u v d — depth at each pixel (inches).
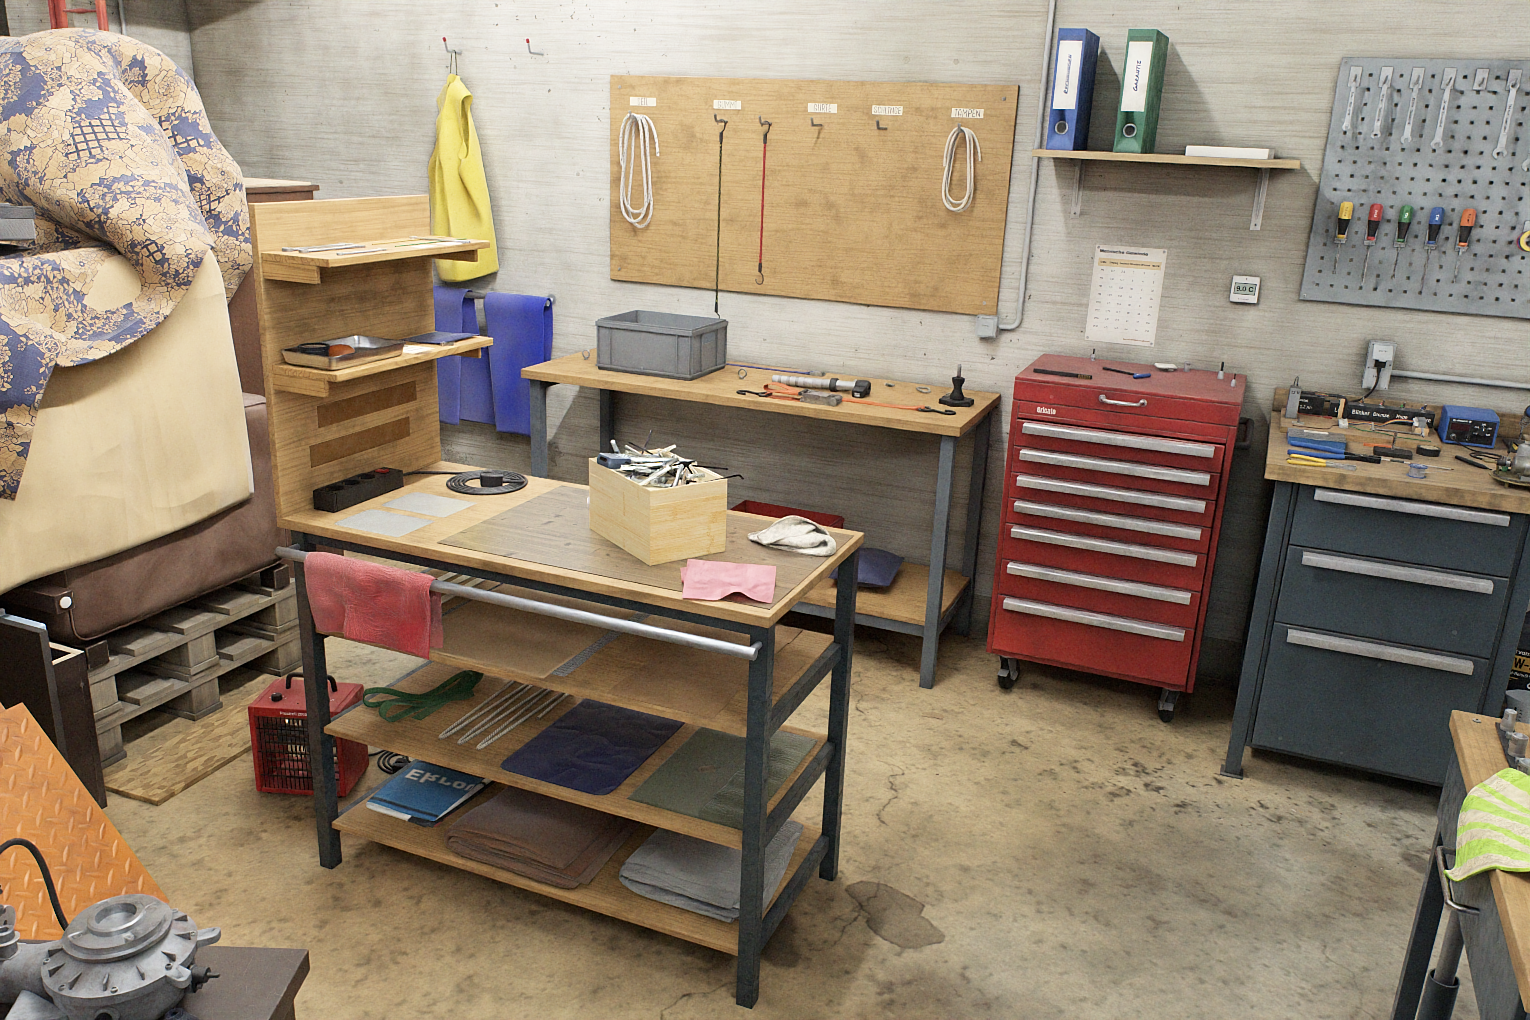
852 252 155.97
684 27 157.14
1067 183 143.77
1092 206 143.37
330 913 101.28
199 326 122.53
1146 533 132.84
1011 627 142.14
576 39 163.59
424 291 108.83
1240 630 150.19
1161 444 128.28
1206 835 118.20
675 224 164.73
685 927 94.03
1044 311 148.94
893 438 161.34
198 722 131.61
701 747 102.15
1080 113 132.55
